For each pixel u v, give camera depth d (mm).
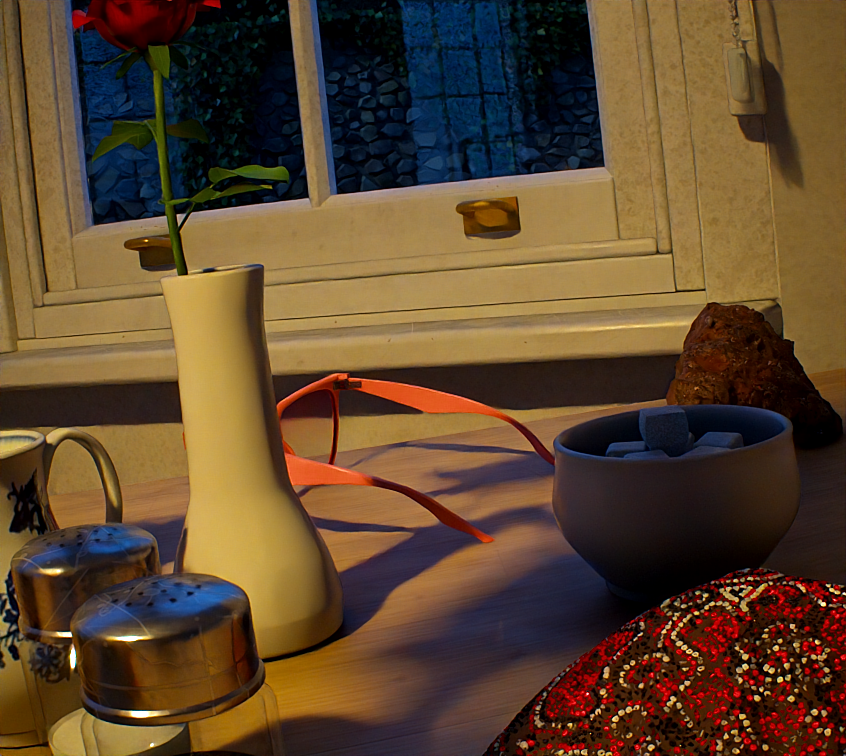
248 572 386
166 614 211
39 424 1156
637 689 268
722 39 873
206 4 388
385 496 595
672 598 306
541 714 284
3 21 1097
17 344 1149
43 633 255
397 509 568
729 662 263
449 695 349
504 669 364
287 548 393
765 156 884
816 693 246
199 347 387
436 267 990
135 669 206
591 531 393
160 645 206
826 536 450
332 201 1038
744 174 887
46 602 254
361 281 1013
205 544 391
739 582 300
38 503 335
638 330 871
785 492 387
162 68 380
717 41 874
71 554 256
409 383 1013
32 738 331
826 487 517
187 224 1081
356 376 1029
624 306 940
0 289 1131
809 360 910
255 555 388
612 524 386
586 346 886
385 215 1014
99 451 368
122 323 1102
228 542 389
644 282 932
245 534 389
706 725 250
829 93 890
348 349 951
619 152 938
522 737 283
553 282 957
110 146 413
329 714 343
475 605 425
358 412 1034
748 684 255
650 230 940
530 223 973
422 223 1004
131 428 1118
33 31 1104
